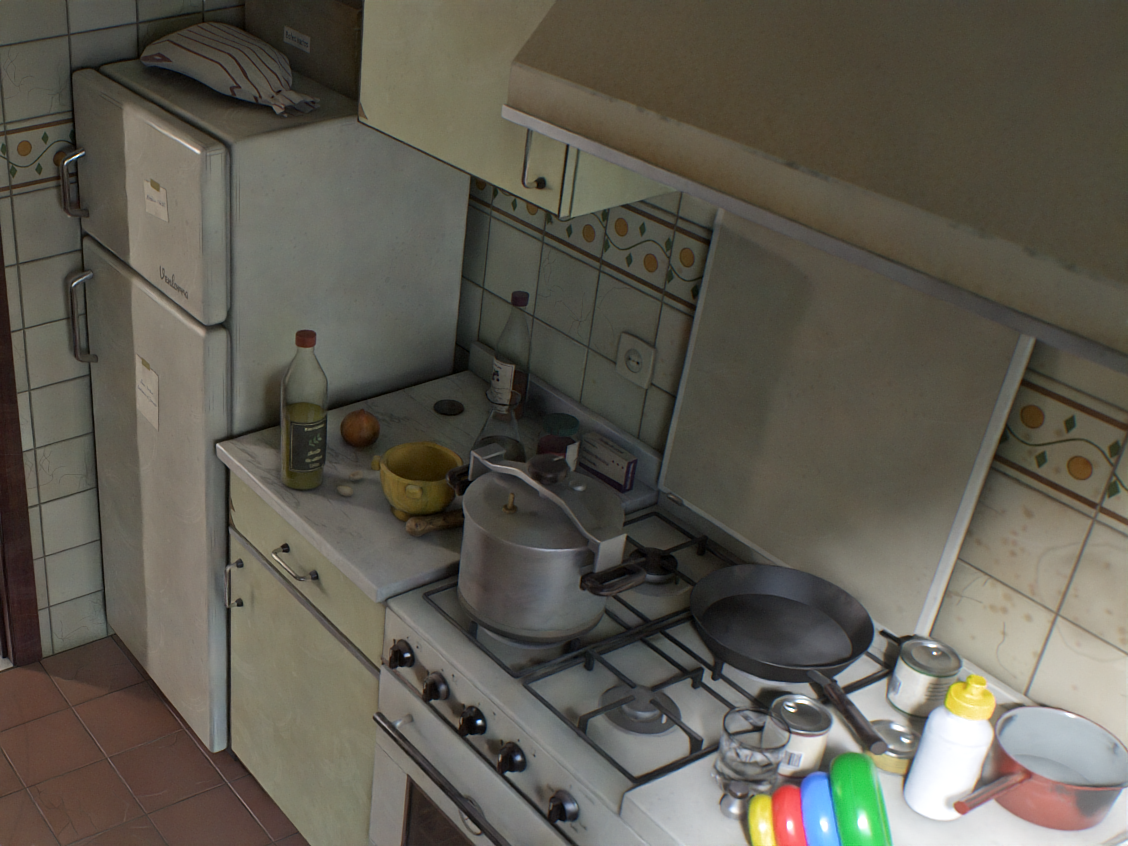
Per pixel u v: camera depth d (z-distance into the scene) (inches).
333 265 102.93
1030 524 73.42
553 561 79.37
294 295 102.65
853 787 64.26
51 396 124.78
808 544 85.29
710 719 78.81
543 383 105.37
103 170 109.10
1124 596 69.90
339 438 104.50
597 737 77.97
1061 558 72.38
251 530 105.54
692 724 78.53
